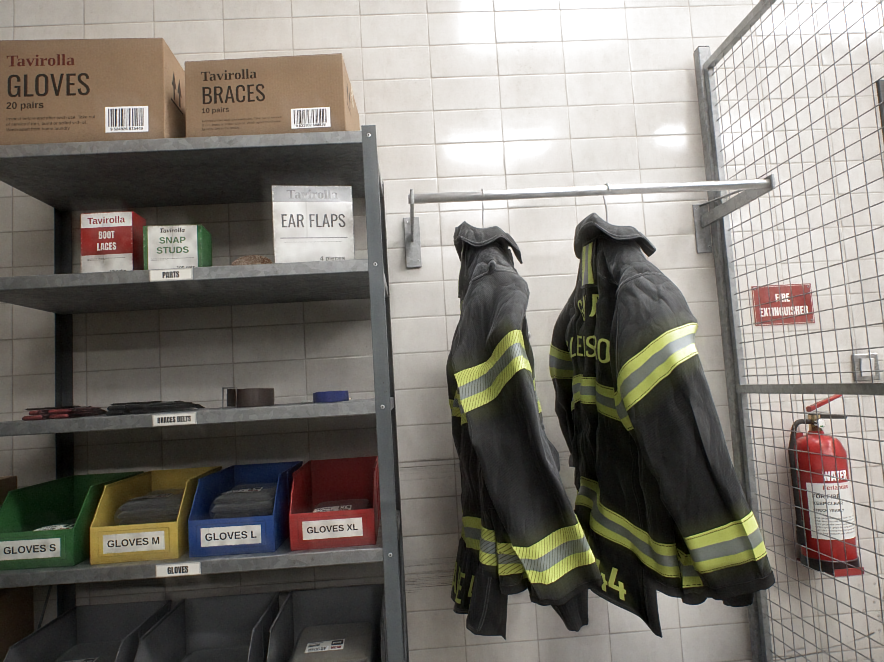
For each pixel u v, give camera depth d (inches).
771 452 76.78
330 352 75.36
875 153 80.91
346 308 75.94
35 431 55.92
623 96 79.97
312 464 71.65
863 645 75.21
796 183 80.05
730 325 74.92
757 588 47.28
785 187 79.94
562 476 75.35
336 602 70.67
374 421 74.89
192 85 61.29
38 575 54.85
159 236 60.07
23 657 59.95
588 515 61.41
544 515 47.79
